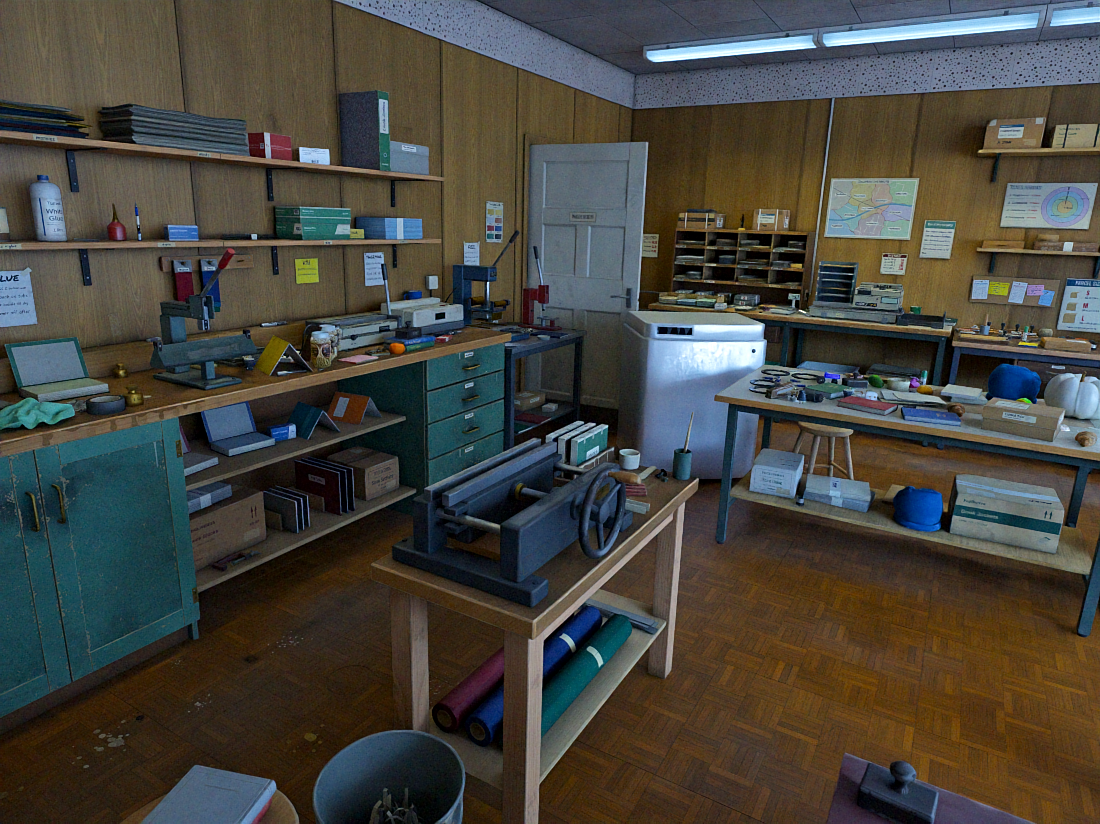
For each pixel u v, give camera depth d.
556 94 5.251
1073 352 4.512
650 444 4.155
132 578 2.286
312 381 2.770
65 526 2.078
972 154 5.146
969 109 5.100
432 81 4.089
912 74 5.224
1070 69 4.759
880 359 5.744
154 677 2.338
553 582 1.594
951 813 0.918
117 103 2.647
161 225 2.860
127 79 2.665
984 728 2.216
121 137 2.531
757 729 2.181
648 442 4.154
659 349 4.010
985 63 4.989
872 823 0.899
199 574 2.687
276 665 2.419
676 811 1.867
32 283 2.497
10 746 2.021
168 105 2.811
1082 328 5.011
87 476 2.116
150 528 2.313
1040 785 1.993
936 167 5.276
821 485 3.472
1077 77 4.749
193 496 2.739
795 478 3.436
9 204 2.402
